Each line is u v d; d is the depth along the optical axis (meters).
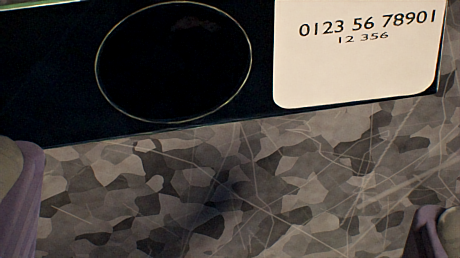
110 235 0.185
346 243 0.196
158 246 0.189
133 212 0.182
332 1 0.157
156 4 0.153
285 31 0.160
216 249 0.191
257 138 0.175
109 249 0.187
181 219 0.185
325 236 0.193
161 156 0.175
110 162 0.174
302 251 0.195
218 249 0.191
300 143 0.177
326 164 0.181
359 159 0.182
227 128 0.173
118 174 0.176
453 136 0.182
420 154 0.183
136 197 0.180
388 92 0.171
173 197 0.181
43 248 0.184
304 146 0.178
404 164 0.184
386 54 0.166
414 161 0.184
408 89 0.171
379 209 0.191
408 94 0.172
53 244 0.184
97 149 0.171
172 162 0.176
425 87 0.171
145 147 0.173
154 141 0.172
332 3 0.158
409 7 0.160
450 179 0.188
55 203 0.178
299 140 0.177
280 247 0.194
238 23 0.157
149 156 0.174
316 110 0.171
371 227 0.194
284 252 0.195
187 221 0.186
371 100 0.172
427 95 0.175
